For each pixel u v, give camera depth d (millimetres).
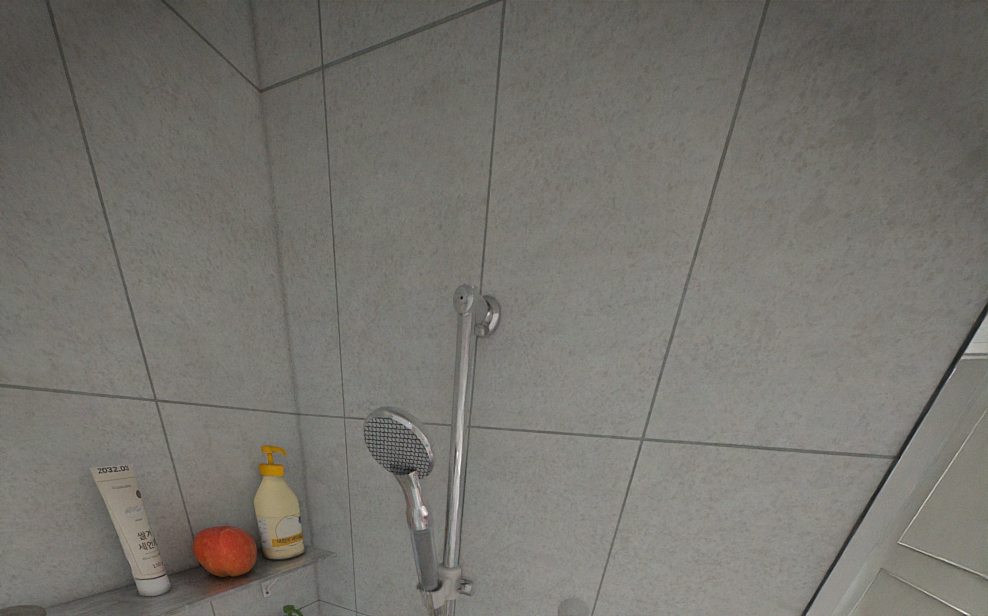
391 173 473
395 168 469
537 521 567
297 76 476
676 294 401
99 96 377
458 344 454
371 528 716
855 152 318
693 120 350
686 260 388
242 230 526
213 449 568
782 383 392
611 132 376
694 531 481
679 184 369
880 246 331
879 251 333
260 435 631
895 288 337
